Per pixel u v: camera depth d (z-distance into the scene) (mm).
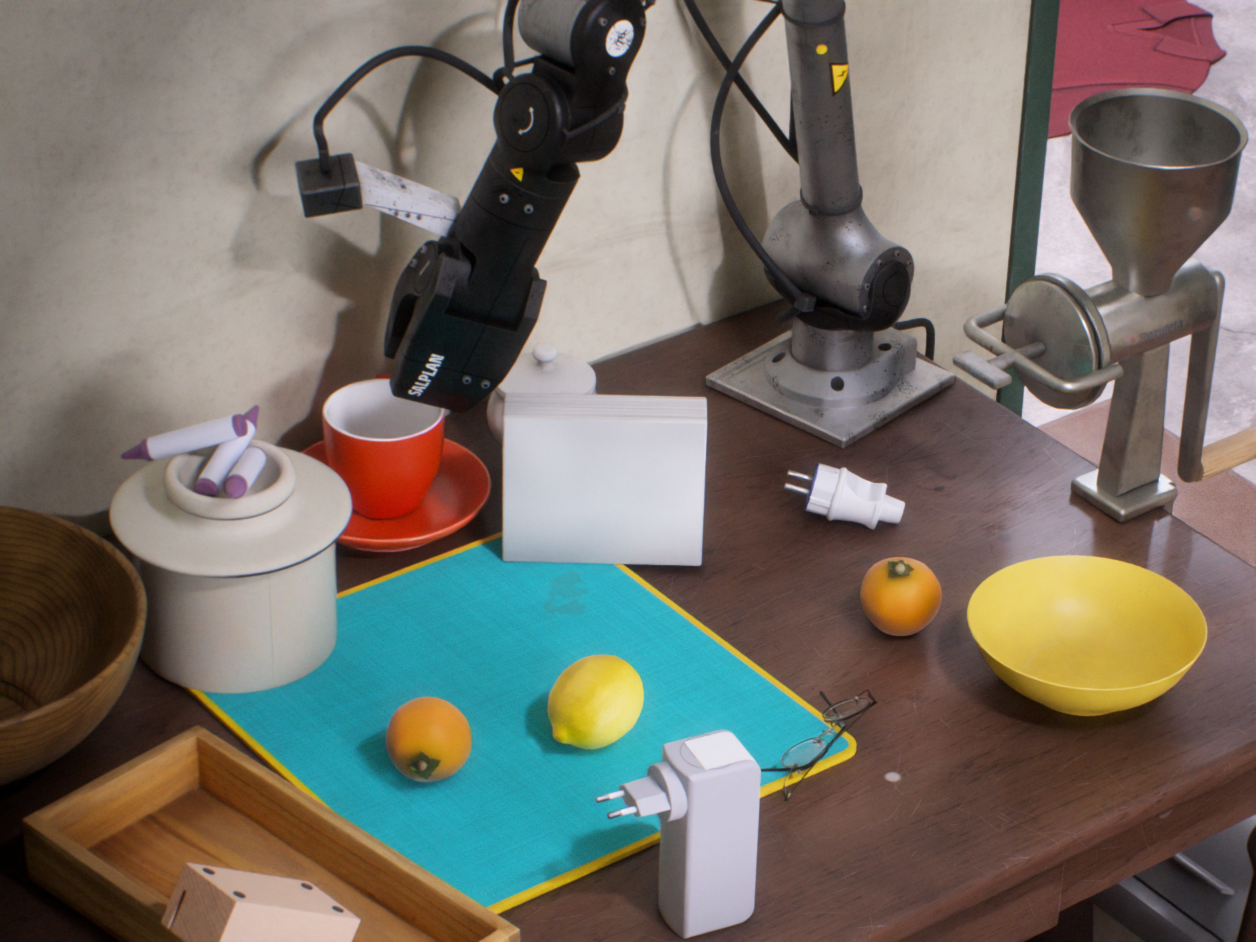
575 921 2338
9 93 2447
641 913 2349
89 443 2639
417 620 2604
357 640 2578
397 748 2414
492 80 2546
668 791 2262
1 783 2352
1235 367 4512
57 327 2570
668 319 2977
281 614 2492
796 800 2460
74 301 2569
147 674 2535
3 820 2385
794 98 2746
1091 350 2627
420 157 2720
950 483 2811
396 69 2664
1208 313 2722
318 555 2498
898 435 2866
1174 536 2767
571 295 2892
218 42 2544
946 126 3085
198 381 2681
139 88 2518
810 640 2621
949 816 2456
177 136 2560
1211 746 2542
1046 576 2630
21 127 2467
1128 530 2770
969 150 3119
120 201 2554
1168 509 2820
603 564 2679
